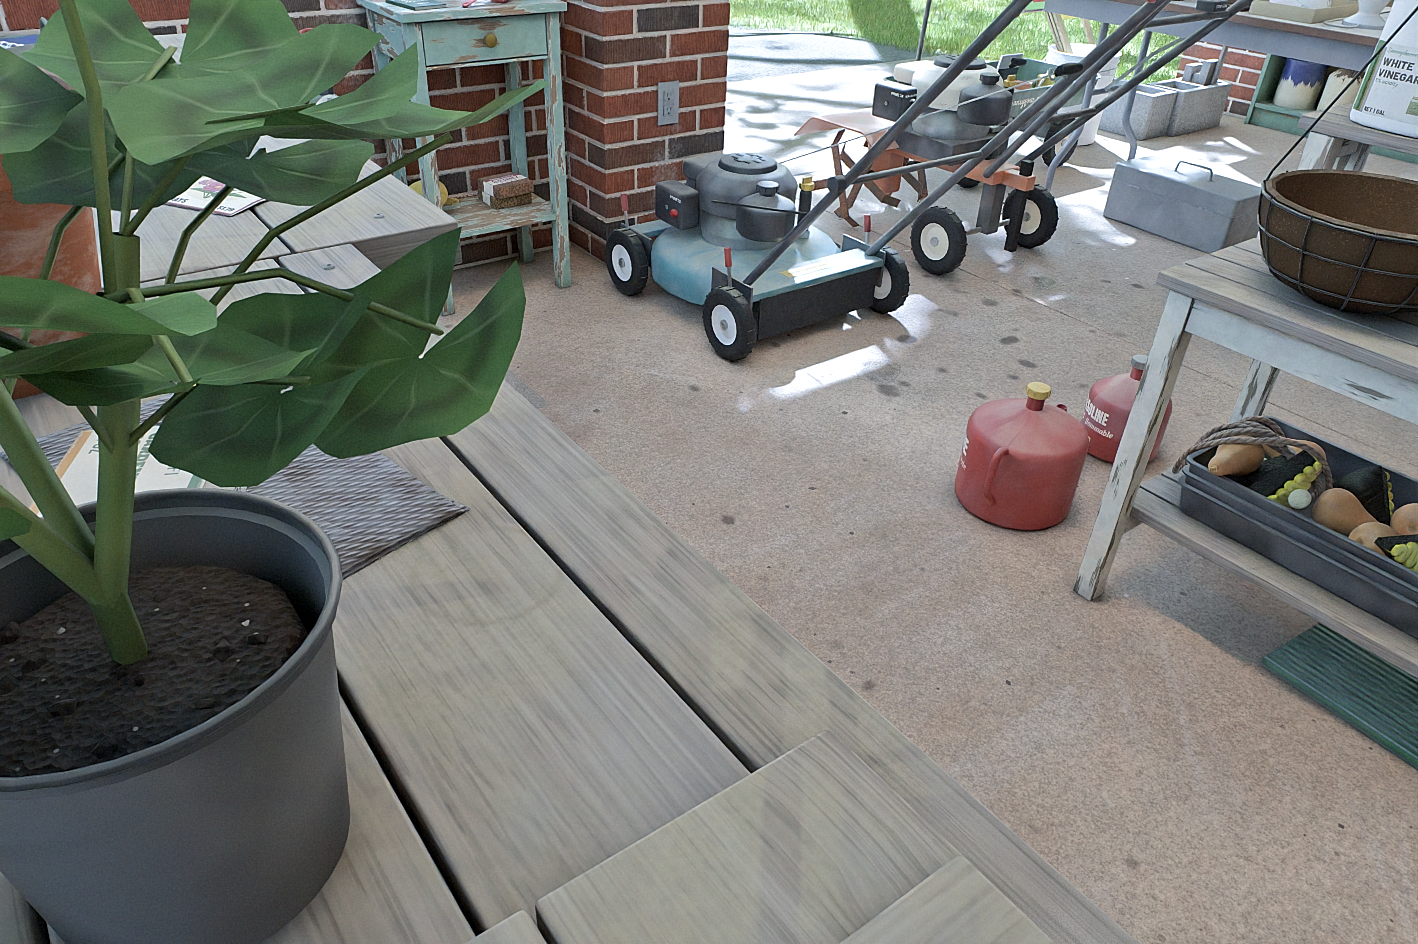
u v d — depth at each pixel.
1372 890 1.267
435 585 0.399
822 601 1.698
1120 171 3.360
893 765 0.331
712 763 0.329
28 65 0.243
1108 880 1.265
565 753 0.330
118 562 0.230
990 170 2.841
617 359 2.423
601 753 0.330
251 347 0.192
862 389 2.341
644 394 2.282
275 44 0.253
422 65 2.252
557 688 0.354
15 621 0.271
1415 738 1.467
